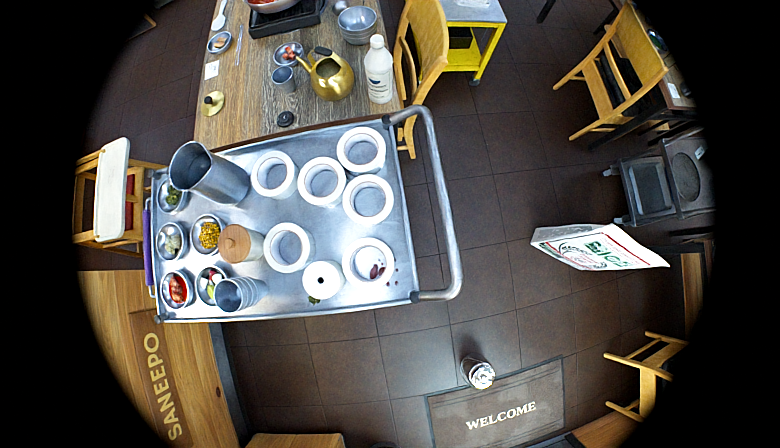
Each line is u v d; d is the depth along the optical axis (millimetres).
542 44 1681
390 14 1695
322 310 595
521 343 1401
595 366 1372
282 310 610
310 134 652
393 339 1406
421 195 1512
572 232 1104
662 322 1403
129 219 912
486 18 1033
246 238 540
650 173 1352
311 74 738
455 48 1403
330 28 861
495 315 1425
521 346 1399
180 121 1578
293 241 633
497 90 1612
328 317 1419
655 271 1455
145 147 1553
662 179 1325
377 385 1368
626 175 1349
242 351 1381
